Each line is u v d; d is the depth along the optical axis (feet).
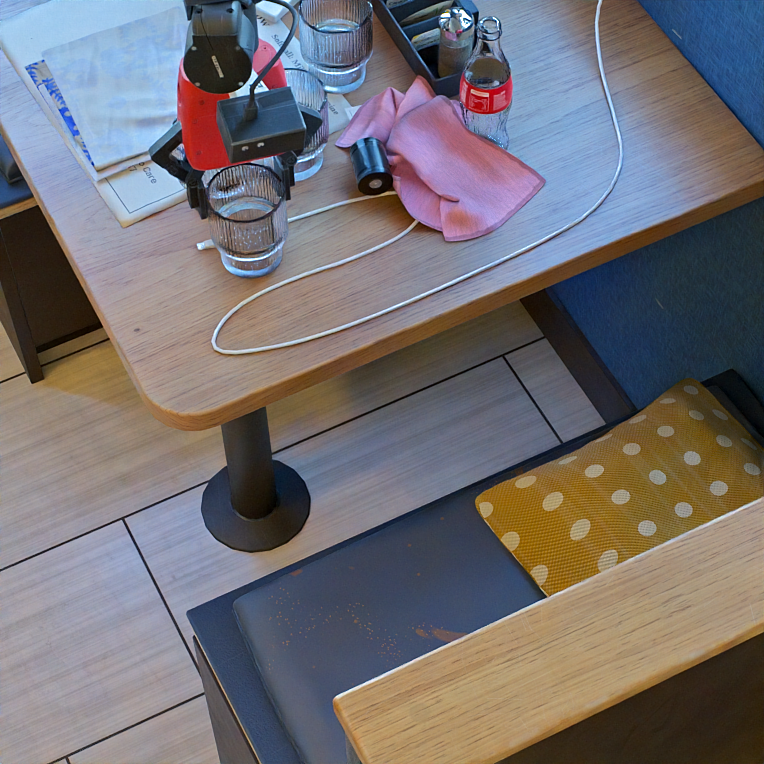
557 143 6.138
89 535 8.156
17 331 8.272
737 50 6.037
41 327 8.330
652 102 6.233
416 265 5.859
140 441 8.431
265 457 7.781
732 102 6.207
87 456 8.391
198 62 5.036
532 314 8.743
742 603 4.241
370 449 8.379
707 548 4.325
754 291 6.611
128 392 8.587
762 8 5.789
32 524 8.195
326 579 6.343
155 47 6.402
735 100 6.182
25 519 8.210
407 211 5.986
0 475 8.344
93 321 8.472
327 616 6.259
